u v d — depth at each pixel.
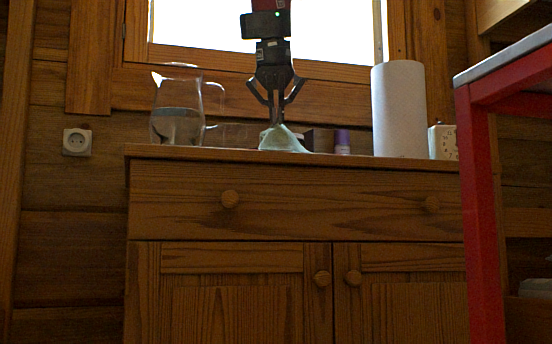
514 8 1.530
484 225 0.568
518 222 1.631
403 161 1.113
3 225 1.228
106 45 1.397
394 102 1.173
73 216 1.326
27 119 1.320
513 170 1.705
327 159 1.066
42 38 1.376
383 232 1.086
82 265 1.309
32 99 1.348
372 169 1.108
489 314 0.551
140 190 0.969
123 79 1.397
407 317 1.071
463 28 1.756
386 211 1.096
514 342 1.472
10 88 1.284
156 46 1.452
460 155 0.599
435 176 1.141
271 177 1.041
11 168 1.254
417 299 1.083
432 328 1.081
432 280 1.105
